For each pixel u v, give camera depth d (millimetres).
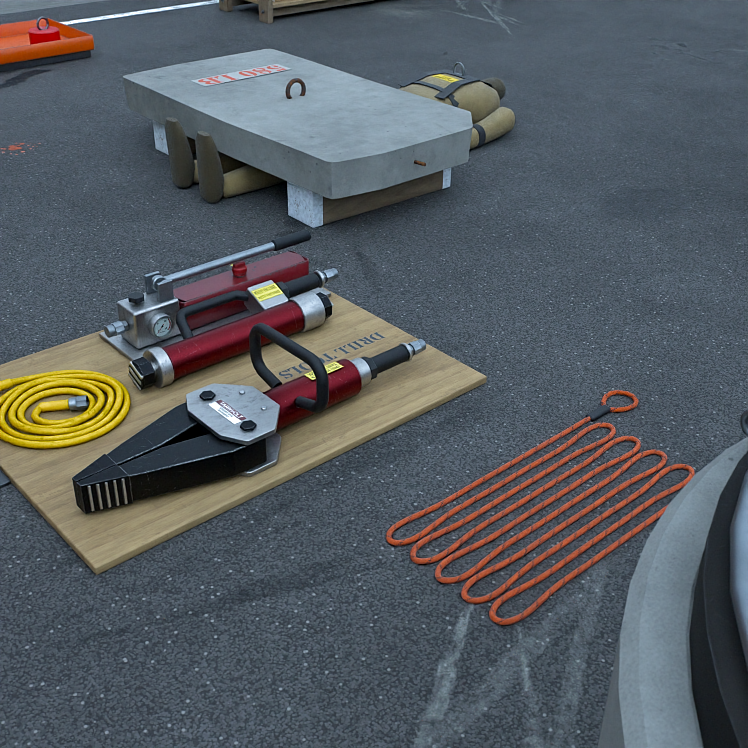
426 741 1525
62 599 1771
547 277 2927
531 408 2325
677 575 770
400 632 1716
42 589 1792
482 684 1621
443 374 2412
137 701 1581
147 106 3692
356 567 1854
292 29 5626
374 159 3058
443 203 3411
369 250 3070
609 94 4595
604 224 3276
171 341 2505
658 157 3854
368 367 2302
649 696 669
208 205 3363
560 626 1734
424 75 4064
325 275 2677
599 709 1582
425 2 6332
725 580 682
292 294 2609
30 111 4233
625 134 4092
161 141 3791
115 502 1939
